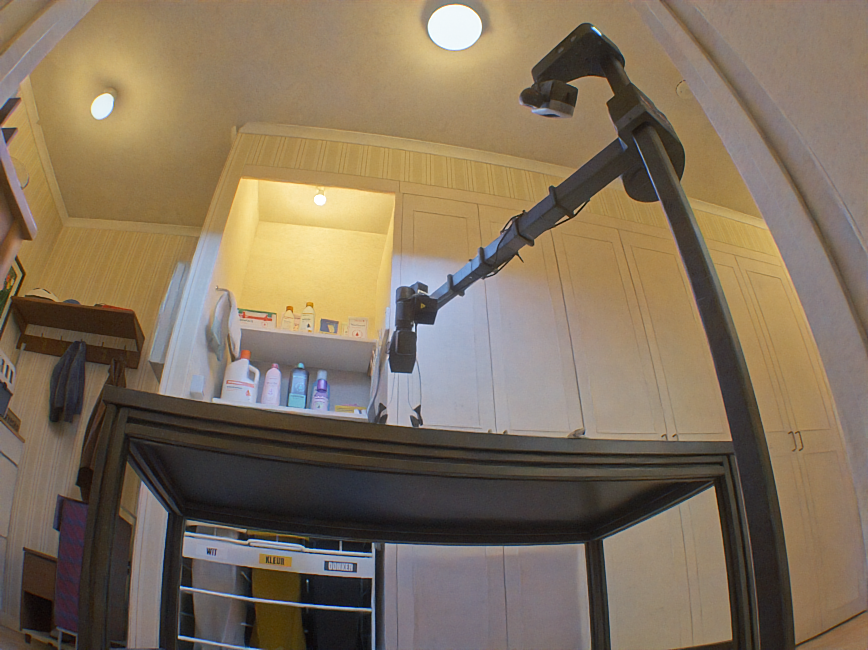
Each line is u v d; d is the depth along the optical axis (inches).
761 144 21.09
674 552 72.64
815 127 15.62
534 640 62.18
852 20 12.39
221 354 88.68
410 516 56.84
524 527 63.53
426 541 60.41
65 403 90.33
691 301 103.06
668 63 90.50
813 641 63.02
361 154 104.81
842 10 12.77
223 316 87.26
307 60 90.94
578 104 100.31
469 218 101.13
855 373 15.14
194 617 65.85
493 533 62.91
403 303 51.08
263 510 56.25
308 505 53.47
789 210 19.35
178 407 35.01
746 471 22.19
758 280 113.18
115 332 105.27
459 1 82.15
